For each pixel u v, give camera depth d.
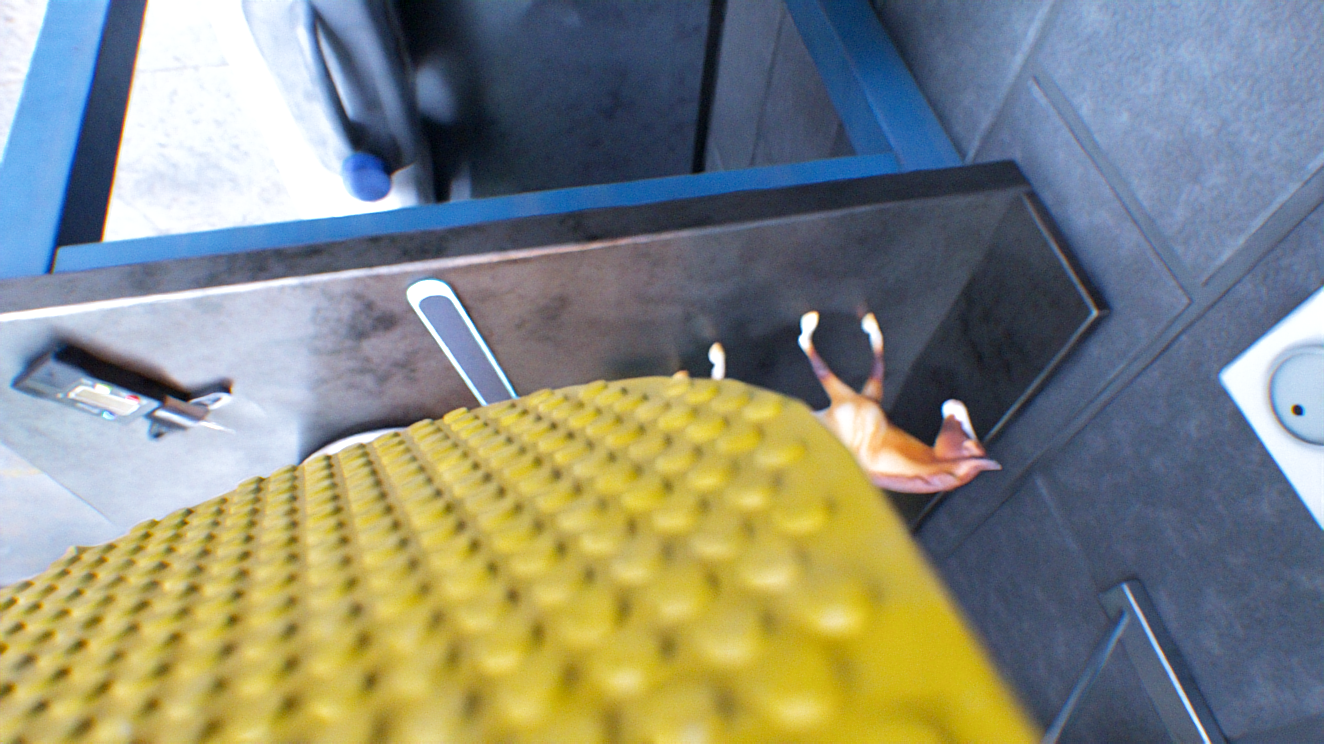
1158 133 0.423
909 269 0.557
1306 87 0.343
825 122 0.840
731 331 0.576
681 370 0.606
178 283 0.434
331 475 0.080
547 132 1.213
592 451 0.060
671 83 1.186
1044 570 0.584
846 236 0.510
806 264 0.527
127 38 0.618
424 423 0.086
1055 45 0.490
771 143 1.014
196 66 1.236
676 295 0.525
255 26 0.792
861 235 0.513
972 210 0.516
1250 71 0.367
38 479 2.083
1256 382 0.337
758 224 0.483
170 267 0.439
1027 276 0.514
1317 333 0.308
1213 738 0.439
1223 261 0.399
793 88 0.913
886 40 0.626
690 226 0.476
